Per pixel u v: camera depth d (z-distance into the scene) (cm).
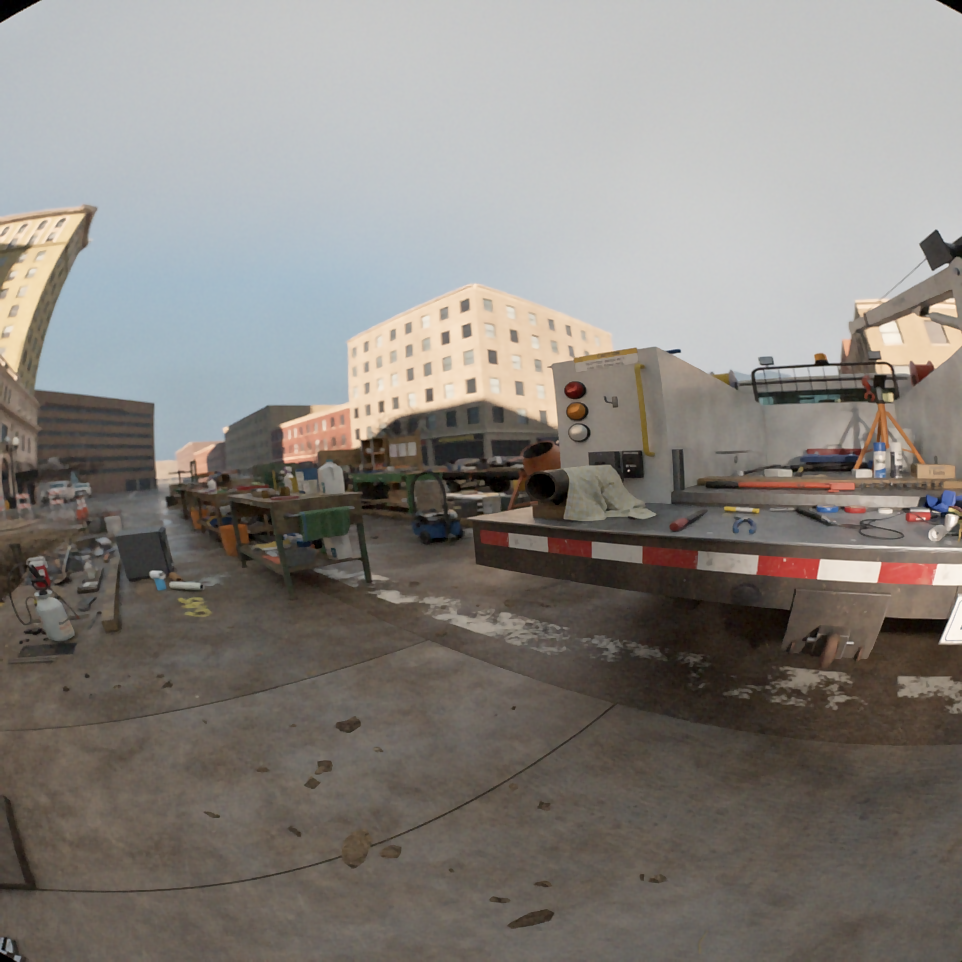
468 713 118.3
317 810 61.2
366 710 119.0
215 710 105.8
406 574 305.3
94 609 186.6
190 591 248.9
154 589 245.7
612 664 148.1
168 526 592.9
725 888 19.8
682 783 68.2
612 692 125.8
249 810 54.9
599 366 167.4
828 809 36.2
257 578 292.2
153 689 110.5
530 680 140.8
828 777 49.9
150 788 50.2
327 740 97.8
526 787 76.1
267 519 443.4
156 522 648.8
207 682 126.0
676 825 50.6
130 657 133.8
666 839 45.7
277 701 119.6
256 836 44.0
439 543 420.0
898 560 59.9
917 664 85.6
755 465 297.5
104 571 283.4
